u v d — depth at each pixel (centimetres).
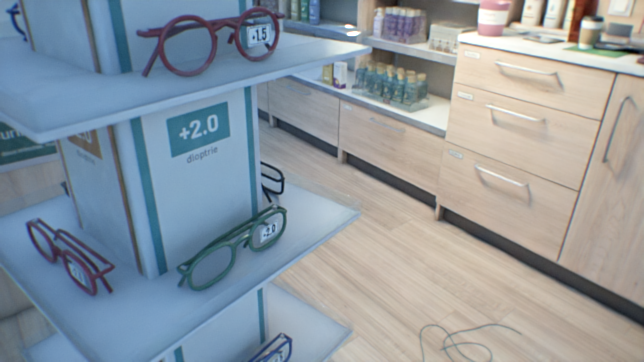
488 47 172.1
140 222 39.0
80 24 32.8
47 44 37.9
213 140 42.6
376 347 149.9
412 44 232.1
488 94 177.6
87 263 43.8
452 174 202.8
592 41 153.2
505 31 189.1
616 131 144.8
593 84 146.4
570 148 158.0
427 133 214.2
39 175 149.0
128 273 42.6
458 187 202.1
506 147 177.8
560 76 154.0
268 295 68.1
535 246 179.6
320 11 312.2
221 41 39.9
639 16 170.2
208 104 40.9
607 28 170.8
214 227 46.2
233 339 54.5
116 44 32.6
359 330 156.5
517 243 188.1
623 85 139.7
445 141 201.0
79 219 48.6
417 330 156.9
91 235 47.8
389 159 239.7
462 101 188.0
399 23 230.6
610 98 143.6
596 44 160.1
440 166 213.5
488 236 203.6
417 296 172.3
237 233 43.7
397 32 233.4
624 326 159.6
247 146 46.4
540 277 183.4
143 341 35.3
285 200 55.5
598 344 152.1
